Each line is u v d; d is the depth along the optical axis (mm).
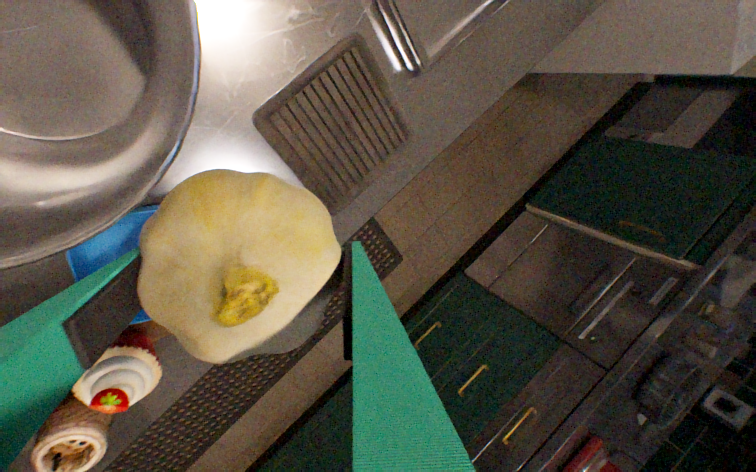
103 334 75
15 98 252
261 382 1578
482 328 1503
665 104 1846
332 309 1616
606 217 1541
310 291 83
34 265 299
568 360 1259
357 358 57
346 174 405
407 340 61
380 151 410
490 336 1462
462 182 1715
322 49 345
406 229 1658
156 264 78
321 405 1755
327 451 1509
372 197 436
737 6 760
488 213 1885
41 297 310
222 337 76
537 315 1464
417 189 1601
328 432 1565
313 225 85
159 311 78
